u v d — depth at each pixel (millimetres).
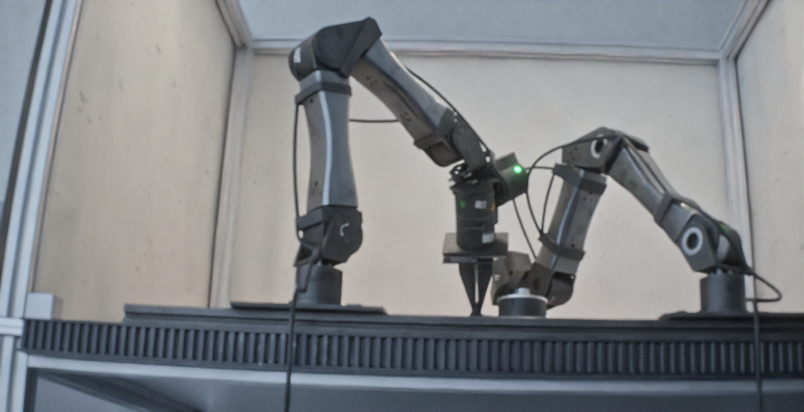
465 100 2441
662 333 1124
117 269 1630
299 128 2428
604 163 1420
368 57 1342
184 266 2048
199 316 1152
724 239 1219
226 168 2352
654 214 1321
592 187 1489
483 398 1529
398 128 2423
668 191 1299
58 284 1362
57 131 1249
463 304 2274
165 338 1101
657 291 2267
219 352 1092
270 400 1693
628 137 1410
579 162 1471
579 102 2426
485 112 2431
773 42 2104
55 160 1240
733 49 2358
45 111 1242
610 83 2444
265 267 2321
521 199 2350
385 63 1357
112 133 1600
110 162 1600
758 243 2226
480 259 1453
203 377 1123
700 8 2568
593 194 1498
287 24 2590
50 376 1220
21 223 1187
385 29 2574
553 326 1132
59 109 1247
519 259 1612
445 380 1113
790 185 1987
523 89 2444
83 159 1448
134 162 1713
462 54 2463
